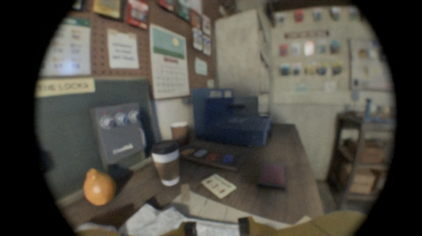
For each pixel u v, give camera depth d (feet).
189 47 2.394
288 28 4.120
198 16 2.460
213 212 0.720
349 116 3.252
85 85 0.892
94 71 1.065
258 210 0.707
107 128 0.911
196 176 1.112
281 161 1.249
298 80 4.373
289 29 4.113
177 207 0.762
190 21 2.346
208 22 2.792
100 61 1.104
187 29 2.293
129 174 1.123
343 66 3.506
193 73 2.563
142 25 1.420
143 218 0.618
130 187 0.937
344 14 3.035
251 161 1.313
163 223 0.593
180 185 0.991
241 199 0.815
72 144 0.812
